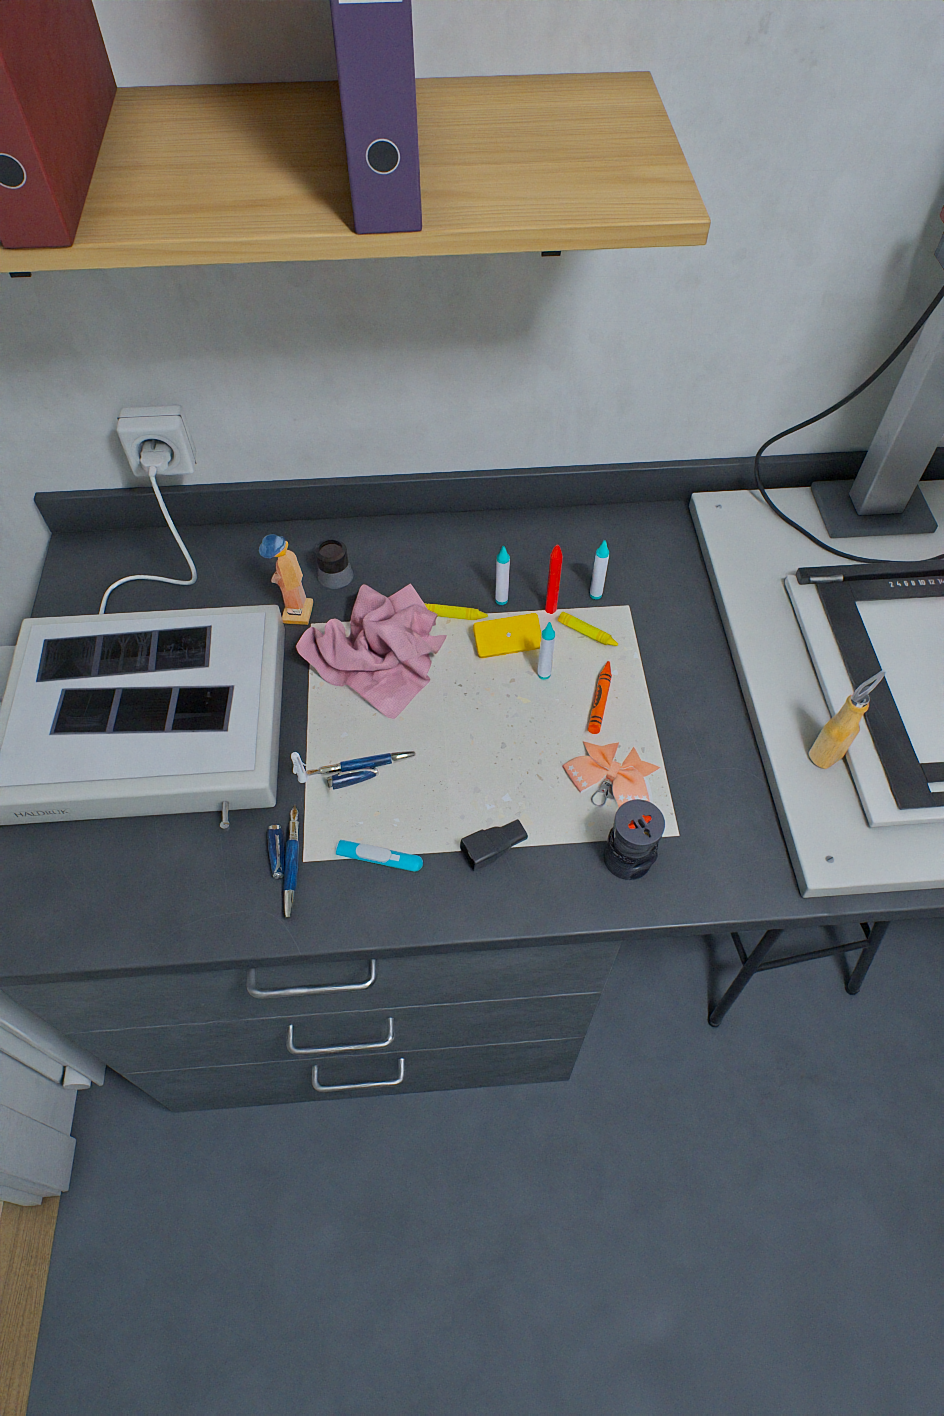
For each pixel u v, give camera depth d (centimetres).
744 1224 156.3
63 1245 154.1
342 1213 156.9
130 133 76.5
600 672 109.9
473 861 95.9
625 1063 170.8
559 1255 153.6
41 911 93.0
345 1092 152.8
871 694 102.4
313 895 94.1
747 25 81.5
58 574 118.4
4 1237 154.6
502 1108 166.4
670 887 94.7
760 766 102.8
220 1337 147.1
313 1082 135.1
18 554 127.6
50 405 108.2
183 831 98.1
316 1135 163.7
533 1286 151.2
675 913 93.2
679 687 108.8
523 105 79.6
